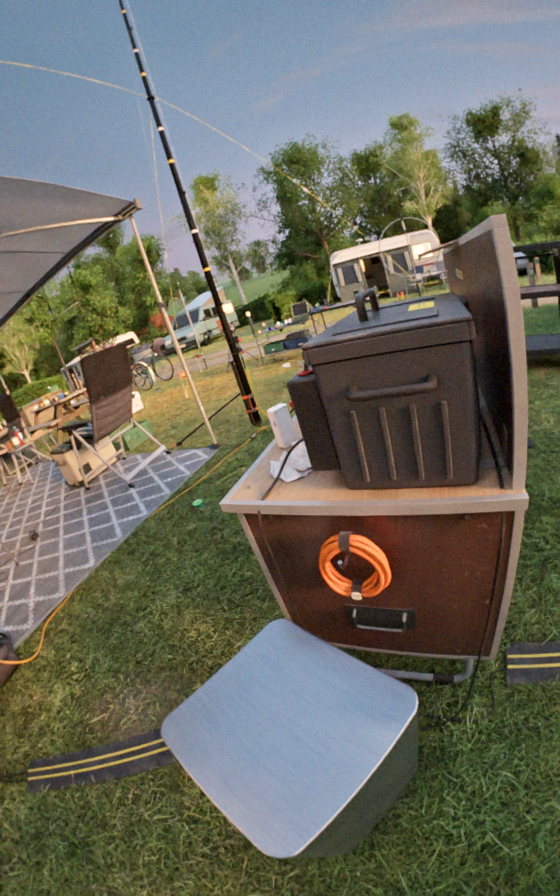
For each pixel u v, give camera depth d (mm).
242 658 523
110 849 423
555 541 1006
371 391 387
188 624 1235
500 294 321
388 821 444
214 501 2116
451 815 406
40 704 923
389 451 448
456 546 457
